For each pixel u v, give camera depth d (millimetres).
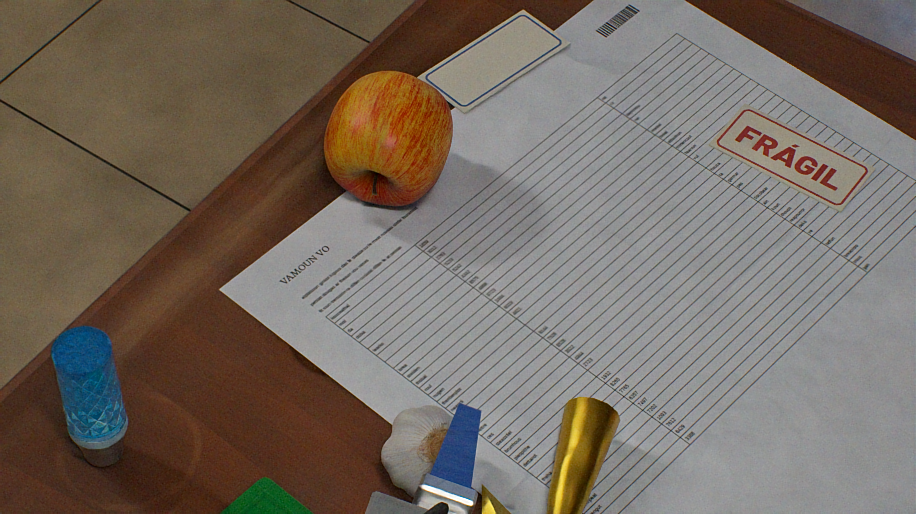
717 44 1333
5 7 2445
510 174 1256
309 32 2424
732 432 1134
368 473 1114
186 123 2325
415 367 1160
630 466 1118
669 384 1155
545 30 1337
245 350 1167
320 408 1142
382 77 1205
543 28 1339
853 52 1331
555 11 1353
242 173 1255
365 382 1153
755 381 1157
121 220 2230
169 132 2316
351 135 1189
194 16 2439
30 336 2125
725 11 1355
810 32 1343
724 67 1319
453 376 1156
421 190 1205
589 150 1270
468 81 1306
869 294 1199
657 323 1183
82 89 2358
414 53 1325
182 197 2253
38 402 1142
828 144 1277
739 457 1123
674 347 1172
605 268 1209
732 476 1115
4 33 2416
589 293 1197
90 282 2173
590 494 1106
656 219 1234
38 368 1157
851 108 1297
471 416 991
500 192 1247
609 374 1159
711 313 1188
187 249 1215
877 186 1254
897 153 1272
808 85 1310
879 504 1104
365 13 2446
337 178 1212
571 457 1089
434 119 1199
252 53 2400
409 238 1222
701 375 1159
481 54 1323
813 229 1231
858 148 1275
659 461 1121
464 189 1248
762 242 1224
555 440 1129
